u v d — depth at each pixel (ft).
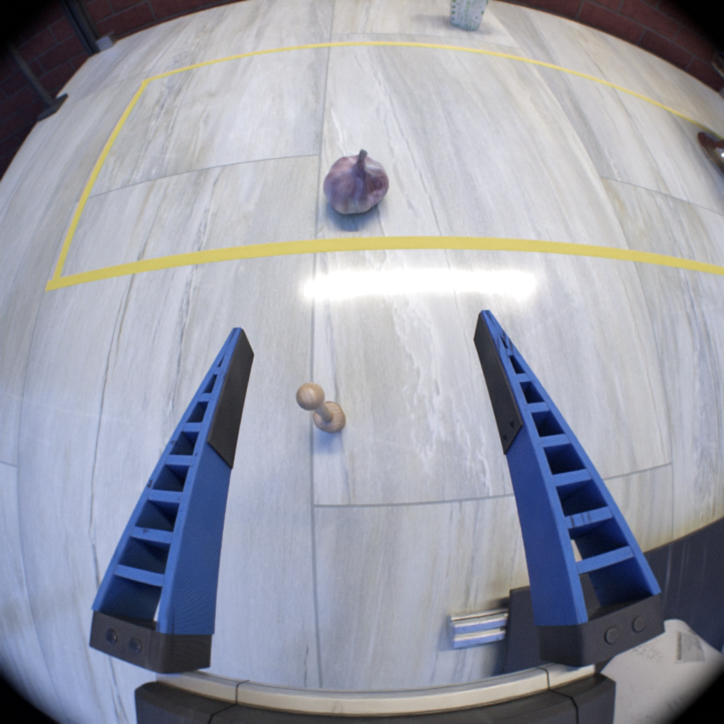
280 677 0.630
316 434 0.796
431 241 0.924
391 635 0.665
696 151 1.130
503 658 0.632
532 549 0.293
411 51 1.226
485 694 0.184
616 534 0.239
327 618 0.680
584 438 0.777
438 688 0.203
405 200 0.964
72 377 0.840
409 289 0.887
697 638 0.422
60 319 0.892
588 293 0.882
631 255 0.920
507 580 0.693
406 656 0.647
